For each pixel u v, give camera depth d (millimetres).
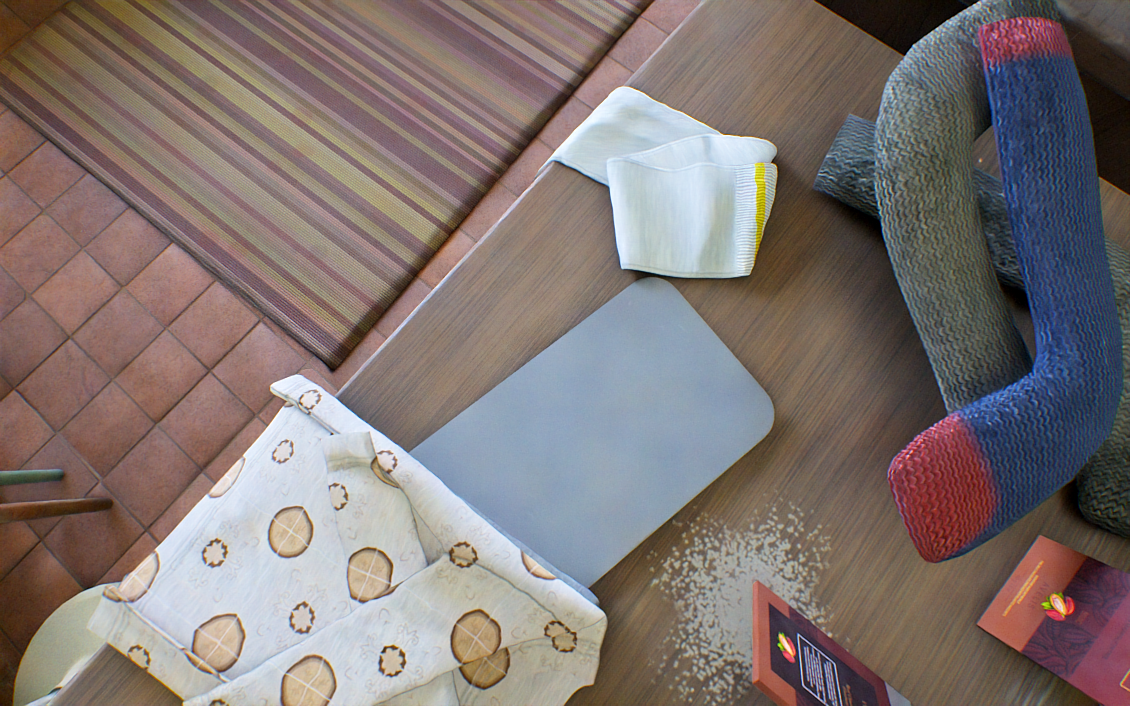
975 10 306
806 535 299
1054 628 262
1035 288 279
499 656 276
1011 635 272
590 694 280
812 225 346
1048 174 280
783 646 256
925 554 249
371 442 273
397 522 283
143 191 1293
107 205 1291
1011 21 279
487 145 1321
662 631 287
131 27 1413
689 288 335
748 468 308
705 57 378
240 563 291
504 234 345
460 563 275
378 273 1238
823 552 297
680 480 302
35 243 1267
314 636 275
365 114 1344
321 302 1221
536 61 1382
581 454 306
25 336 1211
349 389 320
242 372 1188
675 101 369
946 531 250
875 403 317
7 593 1078
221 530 295
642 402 313
